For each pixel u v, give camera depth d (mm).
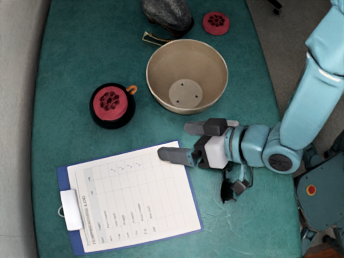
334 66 279
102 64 772
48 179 668
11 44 653
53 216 638
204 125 515
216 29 789
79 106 731
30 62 793
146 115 724
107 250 612
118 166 676
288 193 662
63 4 857
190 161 513
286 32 1686
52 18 837
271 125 719
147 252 616
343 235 1054
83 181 663
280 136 410
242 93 747
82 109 729
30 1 755
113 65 771
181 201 651
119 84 688
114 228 628
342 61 272
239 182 526
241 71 769
